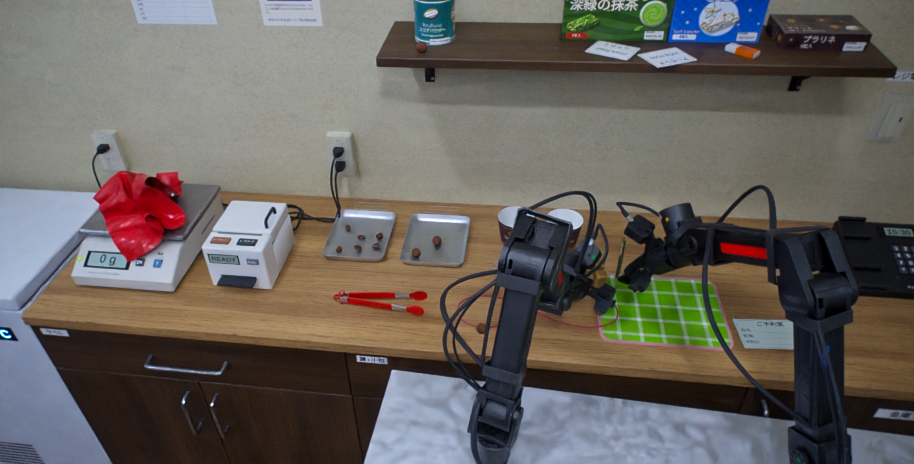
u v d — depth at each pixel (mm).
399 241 1674
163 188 1605
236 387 1569
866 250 1496
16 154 1930
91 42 1659
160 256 1548
